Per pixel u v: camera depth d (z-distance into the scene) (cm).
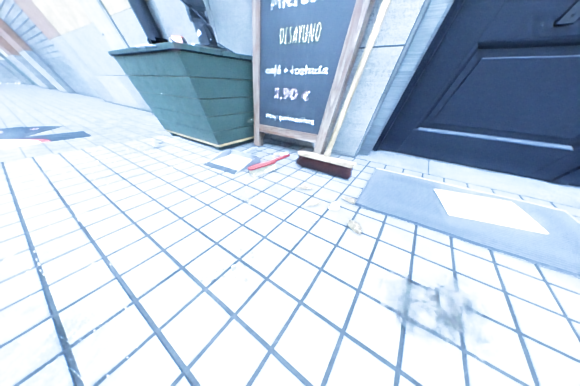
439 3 51.9
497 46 62.3
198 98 74.8
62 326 28.5
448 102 80.2
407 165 92.9
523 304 33.8
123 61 85.5
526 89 65.8
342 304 32.6
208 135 94.8
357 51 59.7
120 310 30.8
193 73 68.2
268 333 28.6
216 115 85.9
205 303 32.0
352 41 56.2
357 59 66.3
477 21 60.3
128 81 185.7
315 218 52.6
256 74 82.1
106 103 267.1
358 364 25.7
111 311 30.4
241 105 94.5
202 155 95.4
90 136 118.2
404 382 24.3
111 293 32.9
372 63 64.7
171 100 88.3
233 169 80.0
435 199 64.3
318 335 28.5
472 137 84.2
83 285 34.0
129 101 227.5
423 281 37.1
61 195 59.5
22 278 34.8
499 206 60.4
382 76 66.0
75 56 213.5
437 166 93.2
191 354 26.0
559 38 54.6
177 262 39.2
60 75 362.1
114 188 64.0
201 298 32.7
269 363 25.5
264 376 24.4
